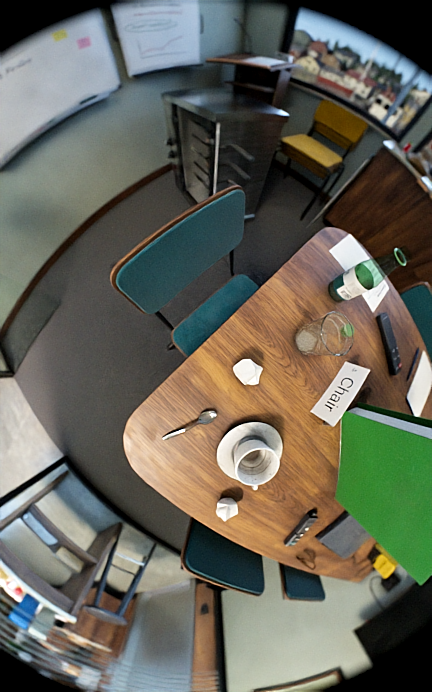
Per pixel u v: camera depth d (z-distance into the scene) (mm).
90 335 1093
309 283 334
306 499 303
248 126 379
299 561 283
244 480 252
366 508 186
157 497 1015
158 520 999
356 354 322
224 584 233
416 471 109
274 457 261
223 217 339
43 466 1038
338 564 269
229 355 329
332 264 336
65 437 1053
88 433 1053
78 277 1125
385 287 330
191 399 325
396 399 311
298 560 283
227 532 302
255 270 1096
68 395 1072
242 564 313
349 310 329
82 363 1083
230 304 618
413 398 304
